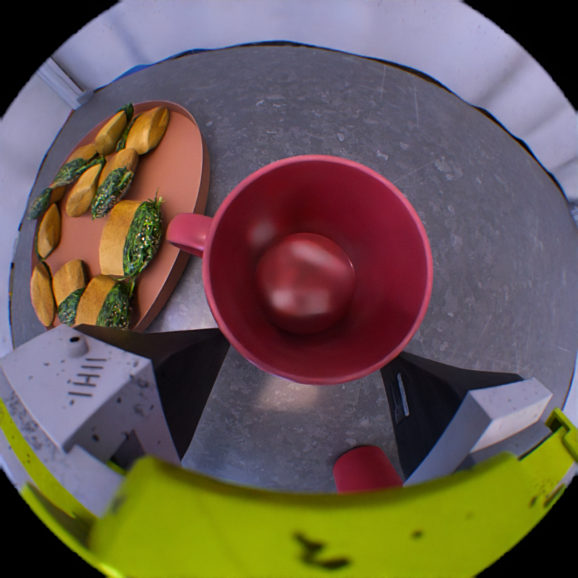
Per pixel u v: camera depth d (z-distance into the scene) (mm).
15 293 163
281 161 70
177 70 174
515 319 168
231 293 94
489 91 126
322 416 164
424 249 71
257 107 171
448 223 169
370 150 171
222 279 84
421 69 173
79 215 153
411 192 170
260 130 170
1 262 132
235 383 164
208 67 174
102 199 127
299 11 108
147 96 172
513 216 172
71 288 138
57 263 164
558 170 150
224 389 164
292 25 141
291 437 163
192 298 166
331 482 162
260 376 165
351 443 163
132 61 158
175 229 84
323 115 172
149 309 146
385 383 83
